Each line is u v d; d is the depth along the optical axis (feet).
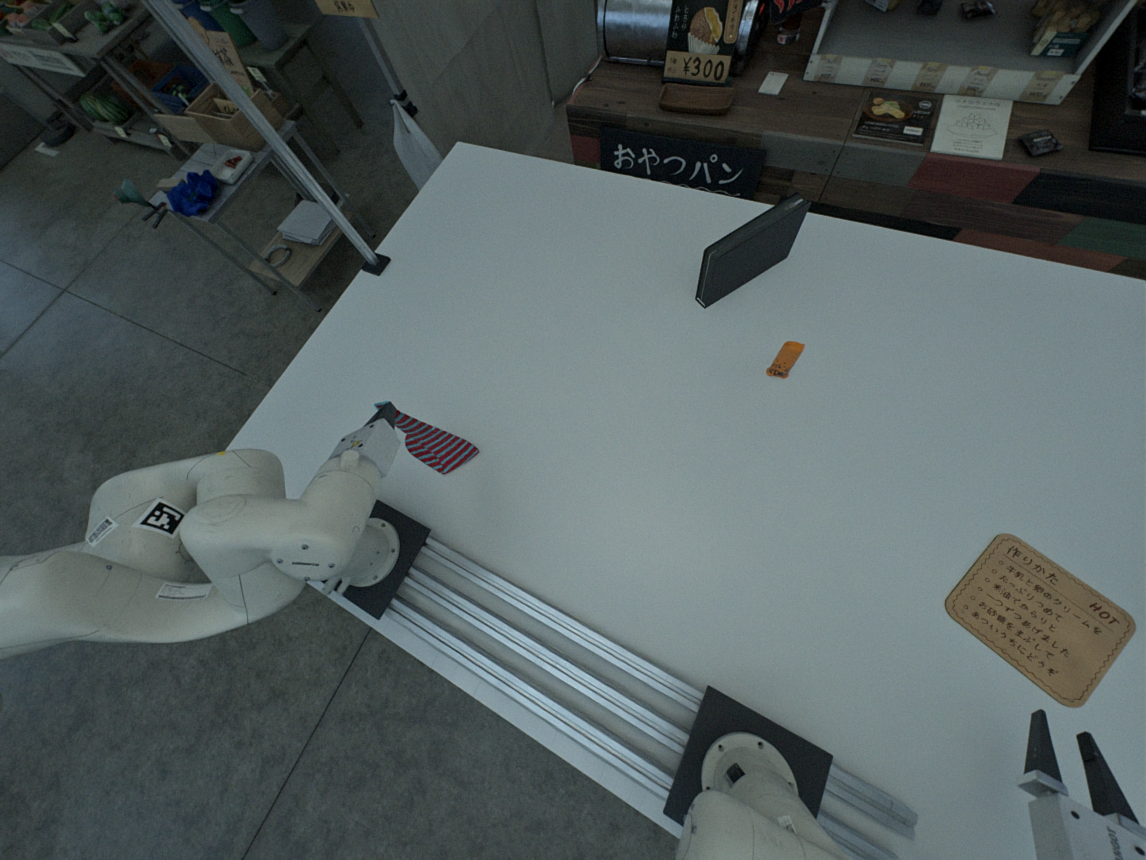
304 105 7.996
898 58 3.594
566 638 2.340
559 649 2.326
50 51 7.847
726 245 2.542
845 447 2.463
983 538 2.187
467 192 3.792
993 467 2.298
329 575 1.391
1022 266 2.684
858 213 4.006
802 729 2.027
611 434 2.731
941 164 3.379
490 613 2.377
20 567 1.192
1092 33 3.176
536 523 2.601
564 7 7.096
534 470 2.729
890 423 2.470
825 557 2.275
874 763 1.939
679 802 1.911
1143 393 2.309
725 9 3.647
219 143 6.021
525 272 3.343
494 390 2.996
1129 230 3.233
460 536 2.651
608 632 2.317
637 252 3.231
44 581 1.185
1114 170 3.060
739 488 2.478
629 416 2.756
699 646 2.222
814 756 1.891
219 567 1.298
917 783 1.891
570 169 3.681
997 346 2.529
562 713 2.128
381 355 3.279
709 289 2.757
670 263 3.143
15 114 11.018
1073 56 3.294
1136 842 1.336
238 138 5.681
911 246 2.865
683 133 4.054
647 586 2.368
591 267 3.252
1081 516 2.152
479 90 6.434
